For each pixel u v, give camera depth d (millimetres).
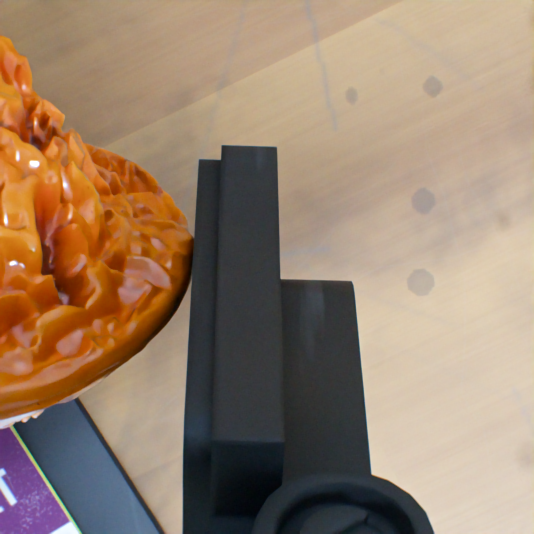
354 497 94
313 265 182
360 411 107
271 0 180
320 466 102
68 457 182
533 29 179
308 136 181
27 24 181
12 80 124
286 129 181
